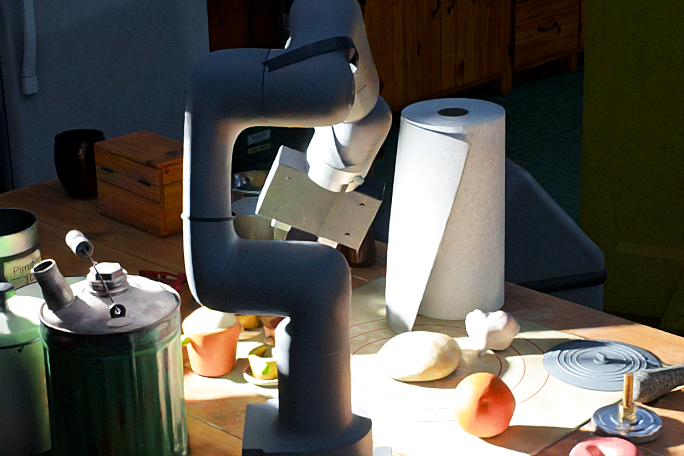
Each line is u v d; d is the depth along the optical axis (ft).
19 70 14.913
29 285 6.939
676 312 12.470
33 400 5.925
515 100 21.249
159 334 5.545
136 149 8.286
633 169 12.364
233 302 5.306
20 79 14.943
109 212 8.476
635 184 12.401
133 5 15.727
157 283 5.805
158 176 8.055
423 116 6.944
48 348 5.577
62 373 5.554
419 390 6.430
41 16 14.958
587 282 9.959
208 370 6.573
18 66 14.894
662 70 11.998
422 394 6.394
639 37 11.978
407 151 6.886
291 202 6.261
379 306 7.257
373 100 5.738
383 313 7.178
